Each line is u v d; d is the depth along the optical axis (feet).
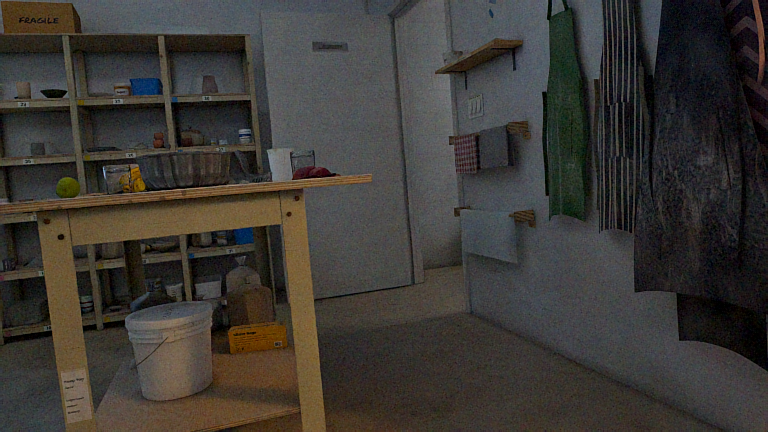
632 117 5.616
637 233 5.266
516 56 7.805
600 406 5.817
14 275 10.519
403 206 12.951
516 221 7.704
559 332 7.483
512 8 7.772
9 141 11.594
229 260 13.295
